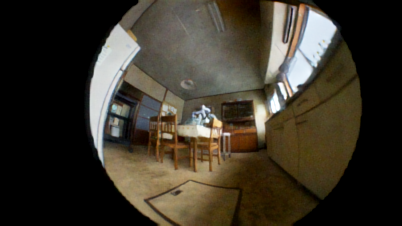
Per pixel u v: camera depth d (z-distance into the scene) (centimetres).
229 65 216.0
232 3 67.8
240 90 343.5
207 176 79.2
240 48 163.3
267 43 107.9
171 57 167.5
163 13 60.0
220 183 63.7
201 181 65.1
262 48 140.9
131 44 35.8
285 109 68.9
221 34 130.0
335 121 14.2
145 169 52.3
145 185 27.3
